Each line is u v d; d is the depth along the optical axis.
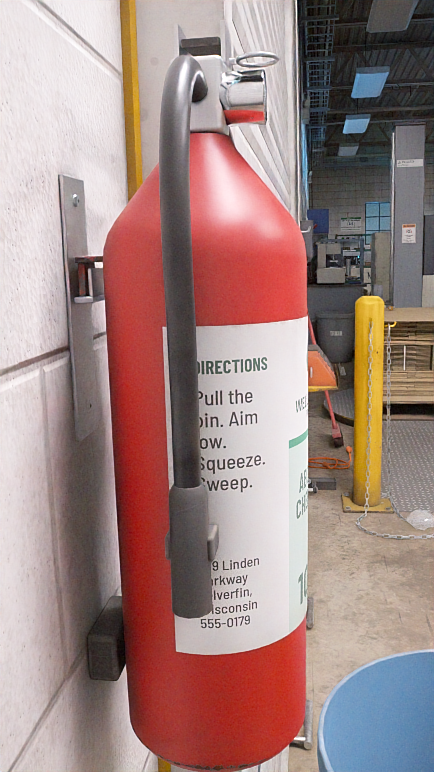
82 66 0.452
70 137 0.431
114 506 0.528
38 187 0.382
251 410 0.385
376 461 3.373
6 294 0.342
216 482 0.388
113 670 0.460
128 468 0.411
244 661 0.413
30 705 0.368
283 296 0.387
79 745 0.445
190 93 0.338
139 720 0.448
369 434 3.306
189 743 0.424
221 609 0.403
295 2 2.986
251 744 0.425
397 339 4.943
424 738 1.201
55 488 0.408
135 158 0.560
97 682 0.484
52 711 0.399
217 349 0.374
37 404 0.381
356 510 3.368
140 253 0.375
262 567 0.406
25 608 0.364
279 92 2.342
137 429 0.399
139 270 0.377
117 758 0.531
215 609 0.402
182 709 0.420
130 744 0.569
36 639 0.378
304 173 11.169
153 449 0.394
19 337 0.358
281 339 0.389
